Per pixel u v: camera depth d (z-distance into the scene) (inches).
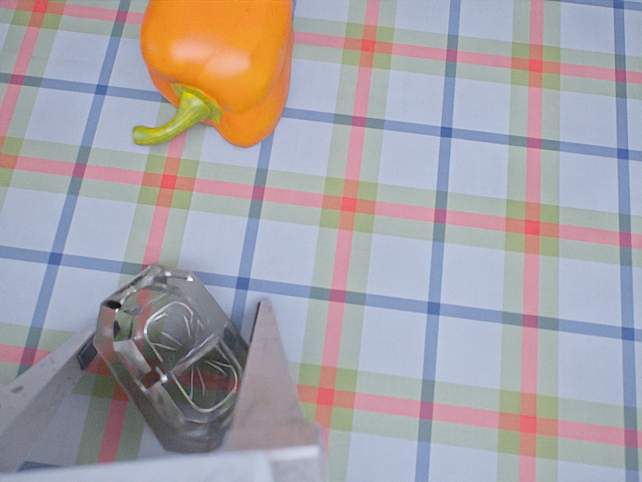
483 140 9.61
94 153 9.46
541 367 8.53
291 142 9.56
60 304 8.72
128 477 4.12
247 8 7.24
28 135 9.54
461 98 9.84
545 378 8.49
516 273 8.95
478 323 8.71
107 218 9.13
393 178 9.39
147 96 9.78
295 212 9.20
